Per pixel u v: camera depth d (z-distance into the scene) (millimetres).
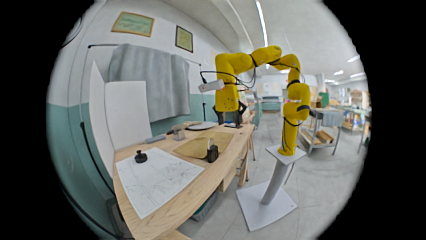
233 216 478
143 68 640
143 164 291
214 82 262
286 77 5171
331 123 526
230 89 333
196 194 179
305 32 801
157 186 193
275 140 1776
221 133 621
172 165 303
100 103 236
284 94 7812
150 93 729
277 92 5884
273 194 458
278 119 3629
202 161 328
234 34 1937
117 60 438
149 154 375
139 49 553
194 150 415
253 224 339
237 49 2835
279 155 427
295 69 326
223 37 2122
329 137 672
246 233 275
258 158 1301
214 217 493
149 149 428
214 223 429
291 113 369
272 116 4443
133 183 180
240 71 370
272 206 447
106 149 221
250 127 690
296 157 350
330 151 606
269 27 1314
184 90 997
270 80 6007
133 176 211
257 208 490
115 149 363
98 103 208
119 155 325
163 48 944
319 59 1549
